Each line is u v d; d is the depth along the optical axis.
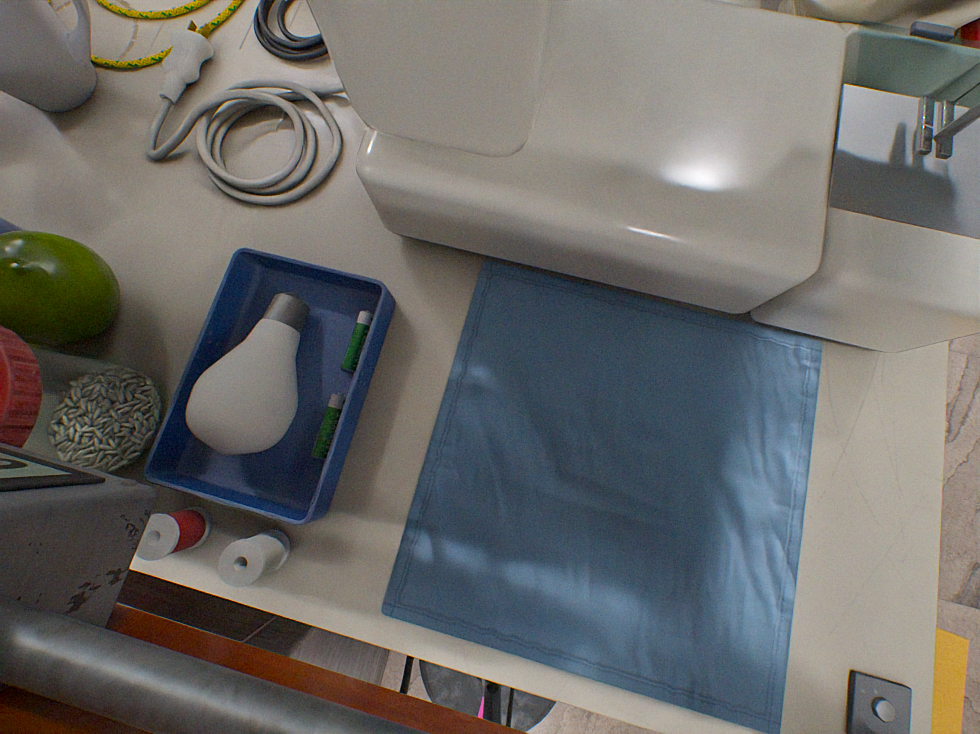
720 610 0.254
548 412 0.281
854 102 0.228
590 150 0.226
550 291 0.298
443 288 0.301
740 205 0.217
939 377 0.282
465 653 0.253
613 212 0.219
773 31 0.240
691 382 0.283
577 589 0.258
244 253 0.281
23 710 0.126
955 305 0.207
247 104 0.325
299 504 0.268
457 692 0.877
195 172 0.325
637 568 0.260
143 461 0.280
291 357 0.264
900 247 0.211
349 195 0.318
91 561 0.148
